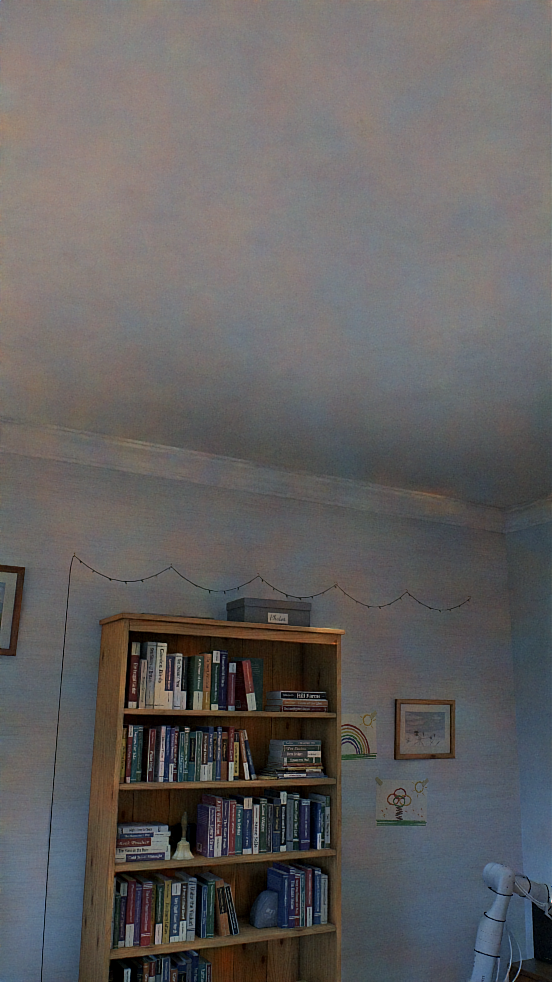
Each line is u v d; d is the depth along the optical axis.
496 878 2.818
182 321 2.237
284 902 2.897
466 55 1.296
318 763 3.121
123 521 3.238
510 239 1.813
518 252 1.864
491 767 3.856
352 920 3.301
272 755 3.142
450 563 4.038
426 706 3.730
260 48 1.293
